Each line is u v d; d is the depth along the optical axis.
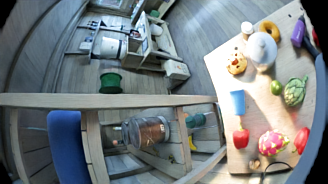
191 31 1.582
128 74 1.768
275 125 0.185
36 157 0.165
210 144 0.664
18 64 0.185
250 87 0.291
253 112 0.277
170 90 2.117
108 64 1.611
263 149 0.171
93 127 0.268
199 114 0.723
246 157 0.266
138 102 0.330
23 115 0.148
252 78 0.281
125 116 1.510
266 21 0.153
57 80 1.044
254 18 0.614
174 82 2.015
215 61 0.429
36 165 0.139
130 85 1.723
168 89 2.124
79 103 0.229
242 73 0.318
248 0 0.561
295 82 0.093
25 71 0.317
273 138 0.153
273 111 0.201
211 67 0.451
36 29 0.275
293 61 0.107
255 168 0.192
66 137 0.238
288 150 0.103
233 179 0.290
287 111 0.145
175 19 1.932
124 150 1.248
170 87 1.973
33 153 0.154
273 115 0.199
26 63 0.311
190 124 0.653
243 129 0.307
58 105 0.190
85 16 1.563
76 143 0.261
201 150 0.728
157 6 2.129
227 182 0.291
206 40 1.342
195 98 0.499
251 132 0.273
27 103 0.120
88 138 0.247
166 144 0.500
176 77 1.602
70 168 0.200
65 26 0.928
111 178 0.500
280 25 0.111
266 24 0.158
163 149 0.522
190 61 1.659
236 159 0.305
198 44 1.484
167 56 1.612
